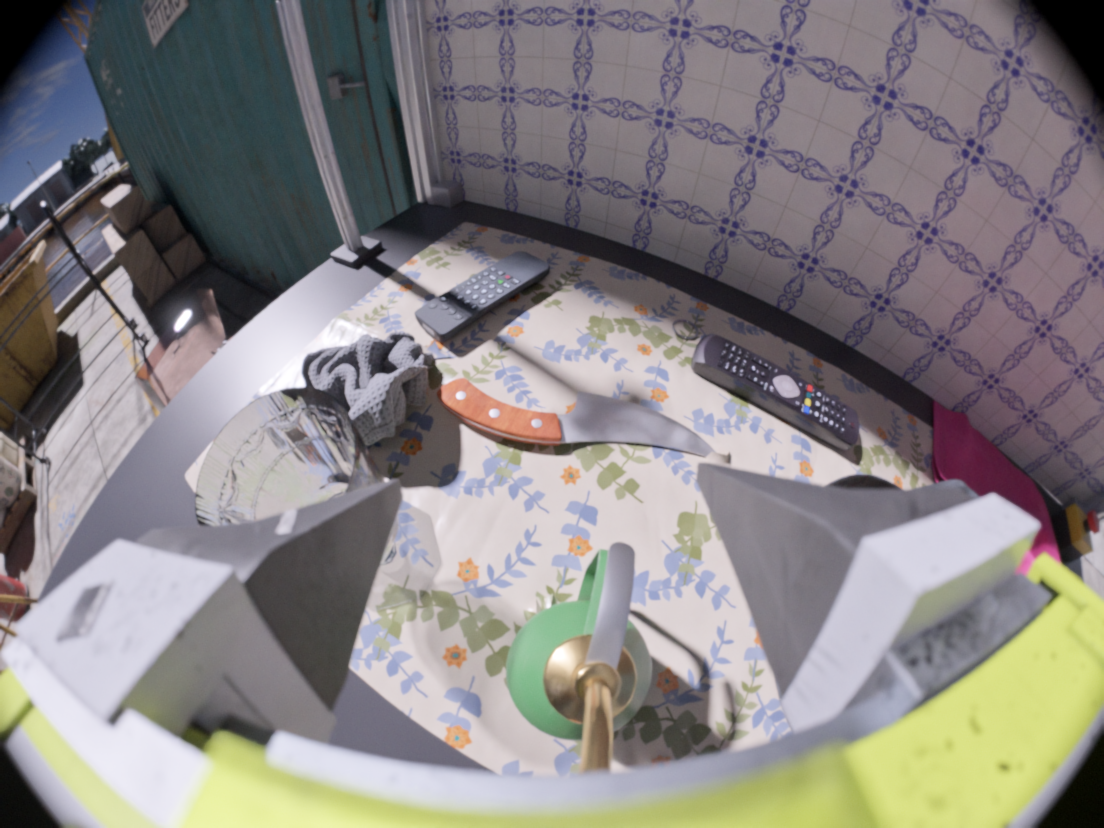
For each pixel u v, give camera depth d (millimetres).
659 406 344
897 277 310
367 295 432
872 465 309
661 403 345
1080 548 175
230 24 477
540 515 284
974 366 297
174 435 309
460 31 337
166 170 1492
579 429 319
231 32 502
